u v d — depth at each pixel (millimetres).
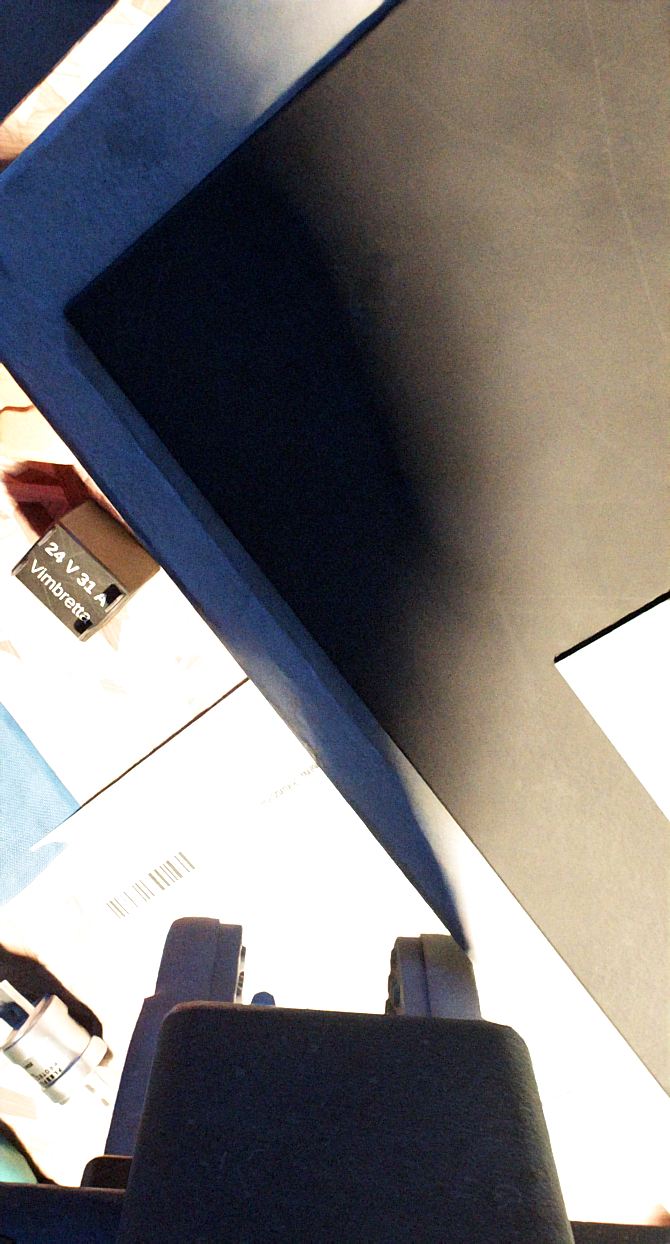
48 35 1152
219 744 431
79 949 487
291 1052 101
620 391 130
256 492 145
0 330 147
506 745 149
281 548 147
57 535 388
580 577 138
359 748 156
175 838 452
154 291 139
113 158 136
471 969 170
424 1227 85
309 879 442
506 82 121
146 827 453
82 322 143
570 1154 459
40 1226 110
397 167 127
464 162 125
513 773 150
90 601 394
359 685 151
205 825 446
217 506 147
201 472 146
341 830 431
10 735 456
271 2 126
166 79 131
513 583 141
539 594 140
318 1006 464
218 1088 96
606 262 125
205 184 133
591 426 132
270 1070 99
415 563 143
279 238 133
